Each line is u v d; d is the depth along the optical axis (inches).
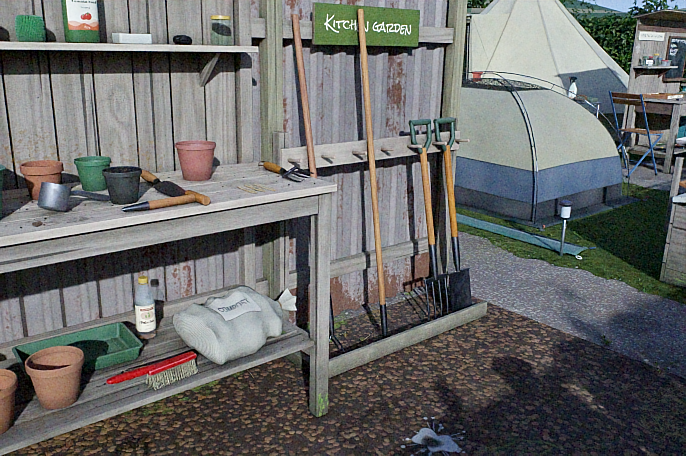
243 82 90.16
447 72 123.17
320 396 88.30
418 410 91.42
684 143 295.97
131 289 91.62
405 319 121.60
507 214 197.14
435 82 123.34
